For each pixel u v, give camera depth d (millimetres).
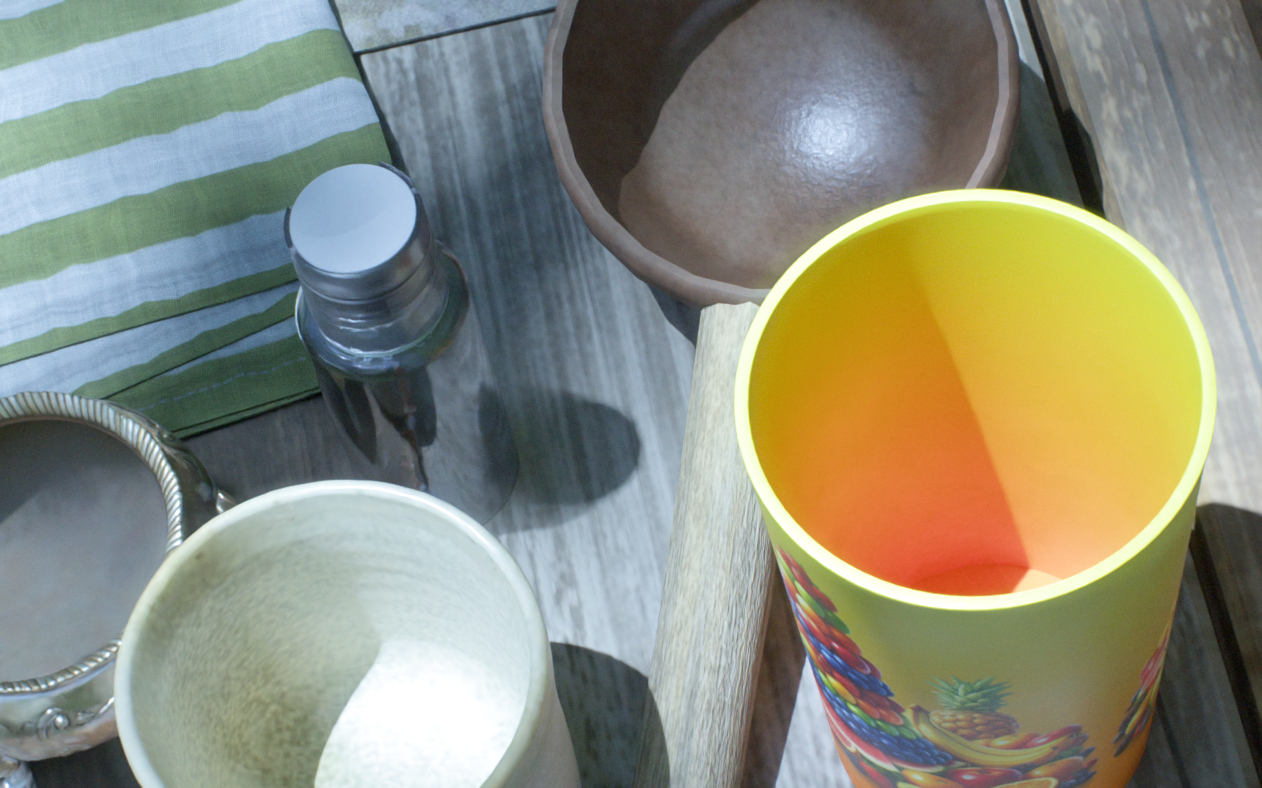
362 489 615
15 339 727
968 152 694
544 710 591
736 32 724
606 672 676
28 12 771
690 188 718
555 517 695
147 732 598
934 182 706
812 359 590
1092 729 598
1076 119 733
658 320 716
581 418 706
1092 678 575
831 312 585
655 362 711
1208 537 678
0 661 680
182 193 741
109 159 748
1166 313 564
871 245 578
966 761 599
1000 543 668
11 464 695
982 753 595
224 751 647
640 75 717
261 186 739
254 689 650
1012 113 670
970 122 697
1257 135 722
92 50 763
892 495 644
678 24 719
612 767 665
